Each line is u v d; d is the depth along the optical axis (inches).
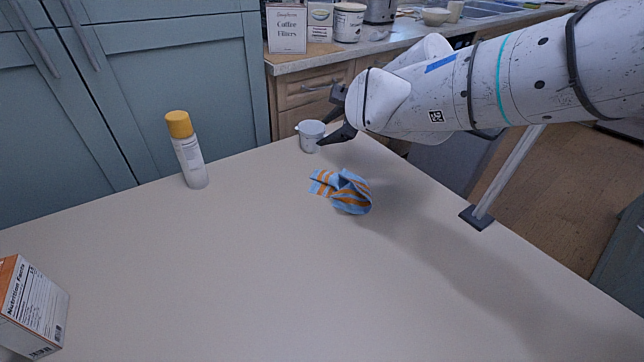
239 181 28.02
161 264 20.60
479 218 24.77
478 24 59.04
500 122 12.17
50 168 26.57
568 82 9.25
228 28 29.37
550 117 10.74
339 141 27.60
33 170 25.82
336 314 18.41
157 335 16.96
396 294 19.66
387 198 27.12
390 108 15.39
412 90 14.35
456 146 51.26
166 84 28.86
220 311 18.22
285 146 33.16
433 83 13.35
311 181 28.53
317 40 41.59
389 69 21.14
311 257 21.65
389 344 17.17
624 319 19.05
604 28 8.57
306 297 19.20
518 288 20.45
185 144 23.32
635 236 45.91
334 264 21.27
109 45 24.06
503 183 21.88
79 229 22.66
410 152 59.22
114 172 30.22
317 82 40.86
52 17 21.07
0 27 19.77
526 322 18.58
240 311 18.27
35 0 20.09
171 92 29.60
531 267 21.88
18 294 14.19
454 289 20.16
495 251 22.89
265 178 28.55
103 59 24.33
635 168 83.66
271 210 25.22
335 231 23.72
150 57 26.66
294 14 33.92
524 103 10.74
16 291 14.13
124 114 27.72
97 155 28.25
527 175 78.54
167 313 17.97
